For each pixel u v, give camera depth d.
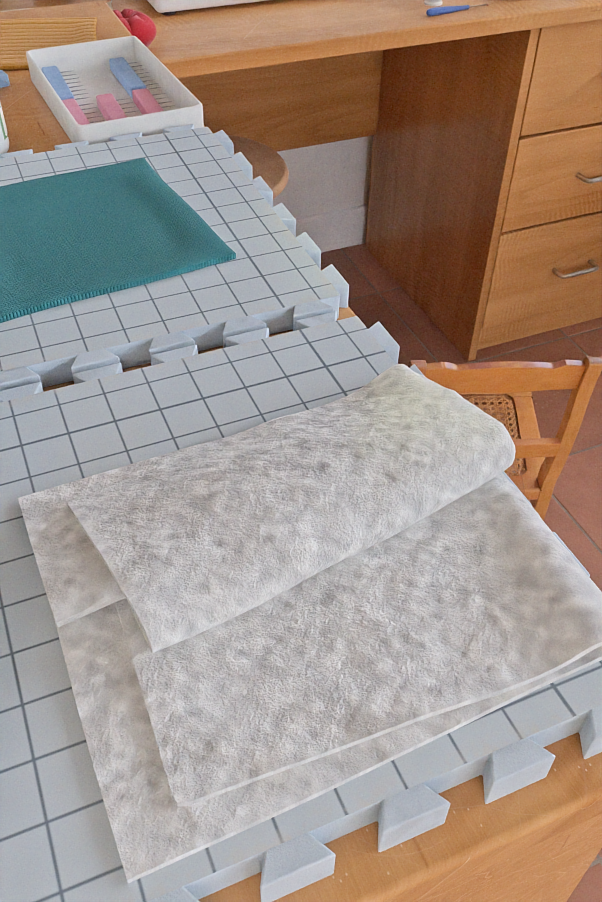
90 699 0.338
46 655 0.356
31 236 0.598
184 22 1.333
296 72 1.869
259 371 0.496
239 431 0.458
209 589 0.354
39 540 0.387
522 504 0.402
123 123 0.729
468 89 1.648
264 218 0.626
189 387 0.484
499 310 1.858
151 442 0.451
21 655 0.356
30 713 0.337
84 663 0.350
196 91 1.808
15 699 0.341
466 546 0.392
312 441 0.420
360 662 0.348
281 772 0.317
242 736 0.324
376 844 0.321
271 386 0.486
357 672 0.344
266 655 0.350
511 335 1.974
